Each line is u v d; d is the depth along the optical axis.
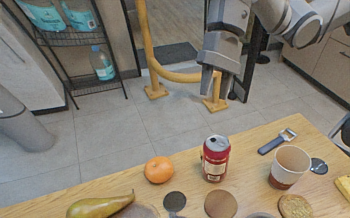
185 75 1.865
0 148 1.772
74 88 2.304
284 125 0.671
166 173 0.490
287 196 0.495
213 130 2.029
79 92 2.297
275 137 0.636
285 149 0.495
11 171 1.642
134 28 3.410
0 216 0.456
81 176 1.636
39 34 1.934
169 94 2.358
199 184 0.519
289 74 2.741
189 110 2.201
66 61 2.134
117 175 0.525
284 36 0.581
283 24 0.552
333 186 0.534
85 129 1.954
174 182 0.519
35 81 1.792
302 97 2.431
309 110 2.285
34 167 1.670
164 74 1.889
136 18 3.664
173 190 0.505
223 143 0.447
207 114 2.175
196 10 4.067
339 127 0.860
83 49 2.119
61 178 1.618
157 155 1.800
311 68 2.489
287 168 0.533
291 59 2.716
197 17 3.848
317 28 0.573
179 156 0.573
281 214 0.474
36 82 1.799
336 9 0.593
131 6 3.024
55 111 2.065
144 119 2.079
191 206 0.481
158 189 0.505
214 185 0.519
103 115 2.085
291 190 0.520
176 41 3.197
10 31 1.617
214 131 2.021
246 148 0.602
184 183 0.519
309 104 2.352
